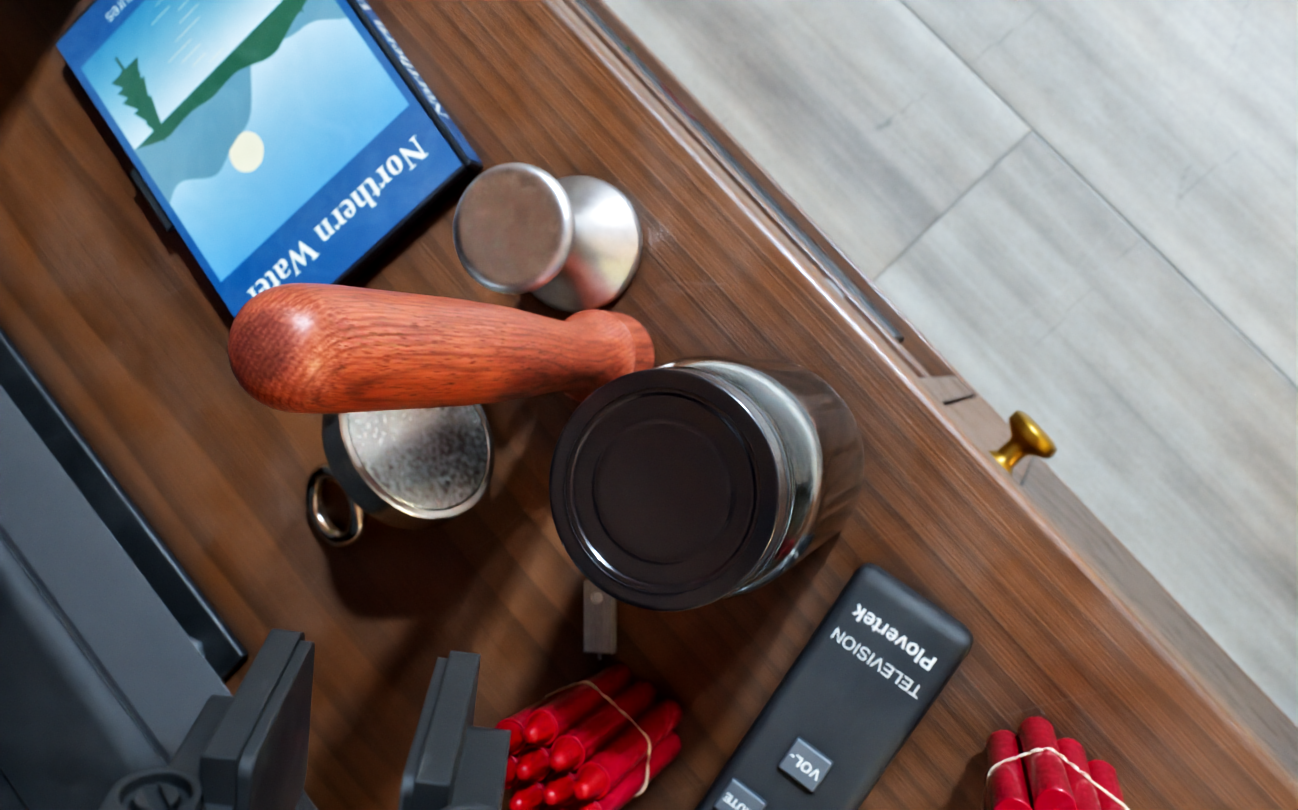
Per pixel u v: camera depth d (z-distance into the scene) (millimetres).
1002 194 1074
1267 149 1008
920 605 487
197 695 531
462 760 200
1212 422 1026
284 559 598
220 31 585
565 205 470
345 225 567
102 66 607
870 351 507
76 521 554
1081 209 1054
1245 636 1023
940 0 1086
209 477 610
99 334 629
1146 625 481
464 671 210
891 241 1104
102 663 505
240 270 585
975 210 1081
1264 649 1019
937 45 1087
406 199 557
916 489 503
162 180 598
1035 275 1067
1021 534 491
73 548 540
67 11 630
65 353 636
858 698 494
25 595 510
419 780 181
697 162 528
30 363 643
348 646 588
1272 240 1008
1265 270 1011
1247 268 1015
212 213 589
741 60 1143
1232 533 1024
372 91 561
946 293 1091
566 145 547
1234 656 1026
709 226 527
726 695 530
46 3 634
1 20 643
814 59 1122
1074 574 485
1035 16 1061
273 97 577
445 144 550
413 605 577
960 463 497
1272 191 1007
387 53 558
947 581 500
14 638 509
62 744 503
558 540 553
